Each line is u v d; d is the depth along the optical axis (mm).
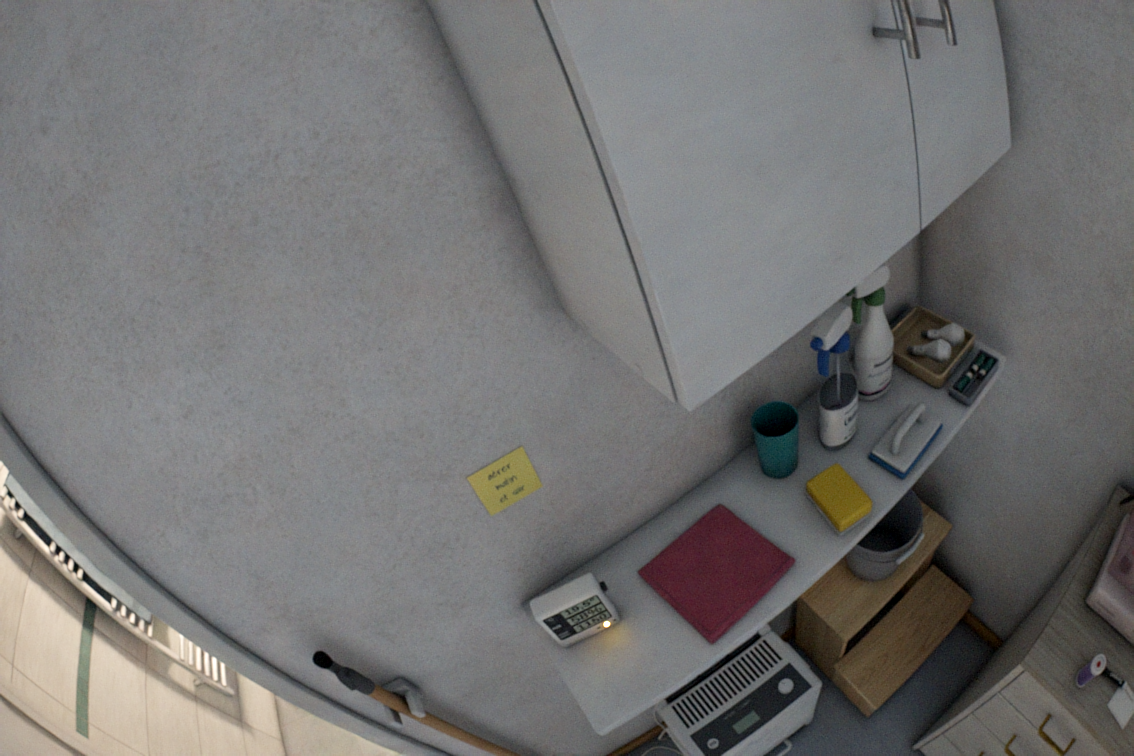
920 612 1114
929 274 884
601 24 256
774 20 296
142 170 339
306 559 577
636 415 704
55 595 936
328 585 607
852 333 863
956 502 1082
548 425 647
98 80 277
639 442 728
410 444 576
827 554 651
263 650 605
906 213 446
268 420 491
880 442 725
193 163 362
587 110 283
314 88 386
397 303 505
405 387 545
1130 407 478
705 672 1056
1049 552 771
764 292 394
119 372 394
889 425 761
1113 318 479
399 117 430
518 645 825
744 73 306
